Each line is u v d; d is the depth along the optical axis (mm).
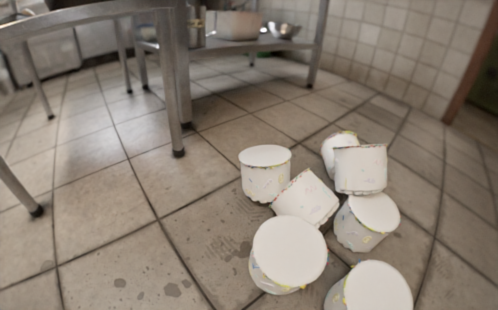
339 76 1372
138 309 261
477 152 608
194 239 378
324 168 546
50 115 774
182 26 494
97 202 437
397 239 344
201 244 369
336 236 372
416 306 222
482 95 1216
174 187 489
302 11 1403
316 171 536
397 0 813
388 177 506
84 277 290
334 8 1181
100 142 638
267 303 277
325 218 310
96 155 581
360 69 1227
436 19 678
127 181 499
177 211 432
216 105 861
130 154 589
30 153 579
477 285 207
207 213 430
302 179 345
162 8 328
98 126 726
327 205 313
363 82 1246
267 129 710
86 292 268
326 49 1389
